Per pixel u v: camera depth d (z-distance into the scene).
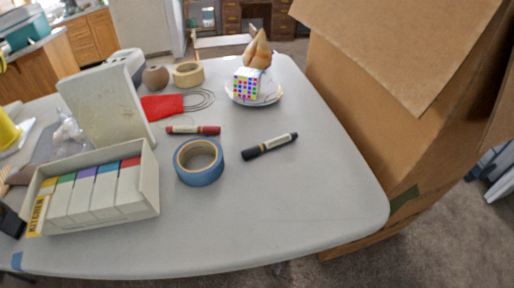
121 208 0.287
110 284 0.789
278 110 0.548
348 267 0.918
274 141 0.442
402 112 0.372
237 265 0.292
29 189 0.255
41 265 0.234
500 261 0.773
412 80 0.252
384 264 0.906
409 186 0.441
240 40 1.835
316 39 0.680
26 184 0.328
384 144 0.444
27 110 0.588
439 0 0.195
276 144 0.443
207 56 2.597
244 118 0.522
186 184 0.385
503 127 0.212
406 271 0.862
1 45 1.722
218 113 0.535
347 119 0.588
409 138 0.364
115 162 0.339
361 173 0.409
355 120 0.549
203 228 0.327
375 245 0.983
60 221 0.260
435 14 0.205
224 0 2.424
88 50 2.338
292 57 2.595
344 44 0.392
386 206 0.354
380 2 0.298
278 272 0.832
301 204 0.362
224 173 0.406
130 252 0.286
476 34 0.156
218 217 0.342
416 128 0.342
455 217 1.048
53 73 1.153
